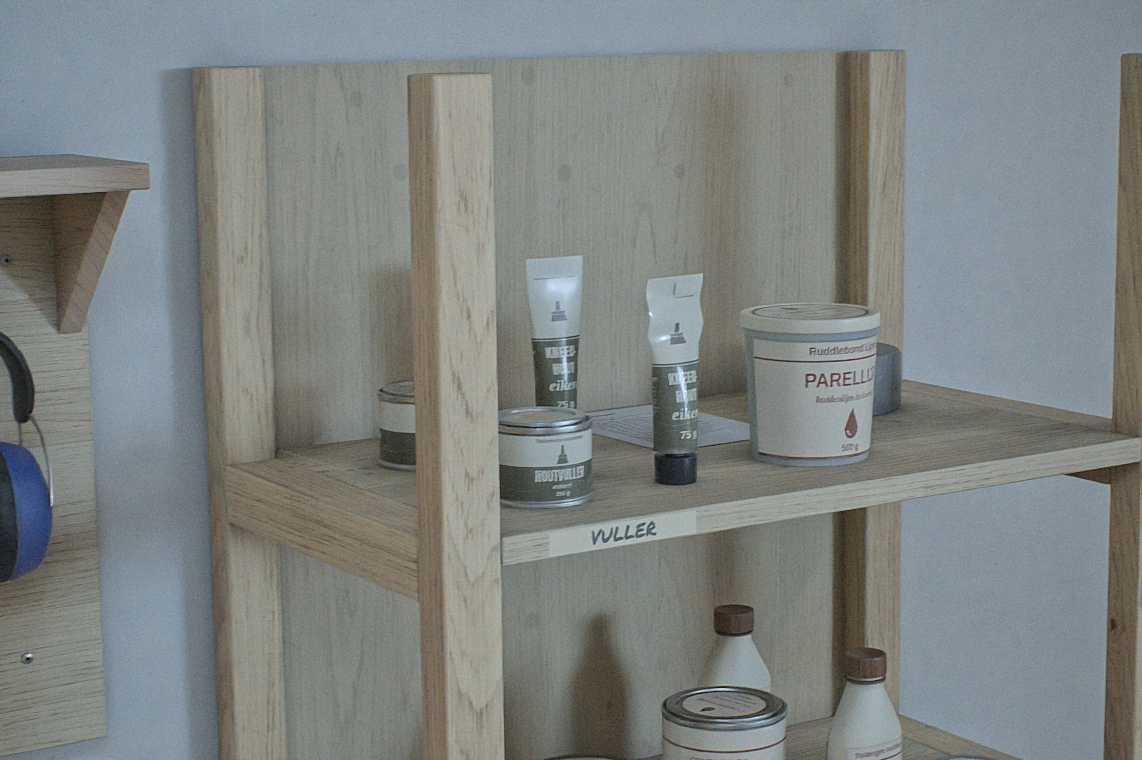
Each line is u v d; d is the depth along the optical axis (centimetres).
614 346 196.9
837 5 206.1
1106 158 227.0
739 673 191.6
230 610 176.6
